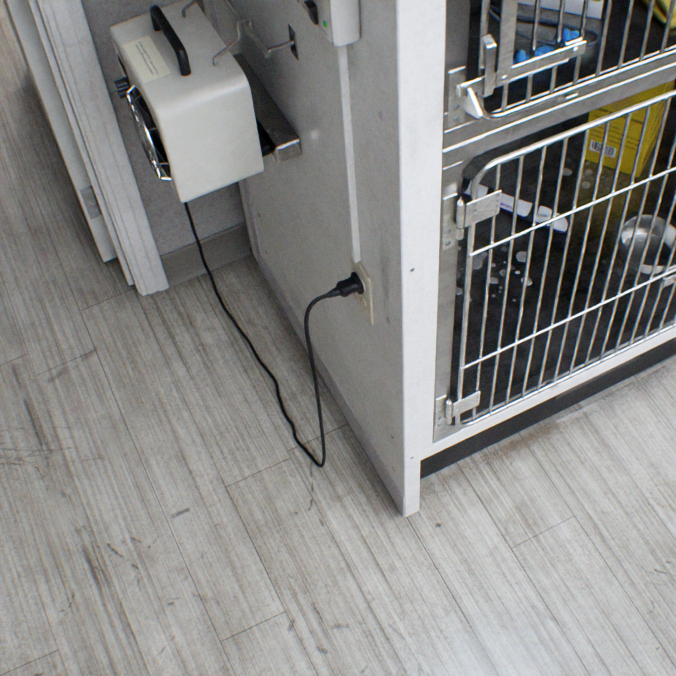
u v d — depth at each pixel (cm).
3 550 201.7
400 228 128.3
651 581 190.5
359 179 136.1
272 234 210.1
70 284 241.8
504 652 184.4
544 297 200.1
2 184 263.7
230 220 234.1
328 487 206.6
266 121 159.2
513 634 186.3
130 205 213.6
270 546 199.7
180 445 214.2
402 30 102.0
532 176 219.4
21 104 282.5
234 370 224.6
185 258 236.2
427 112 114.8
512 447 209.5
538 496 202.7
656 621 185.7
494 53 108.1
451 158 123.5
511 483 204.8
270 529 201.9
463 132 120.7
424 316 148.4
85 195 224.5
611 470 205.0
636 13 134.0
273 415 217.3
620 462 205.9
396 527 200.6
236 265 242.1
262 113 160.4
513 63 125.1
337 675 183.7
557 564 193.9
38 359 229.4
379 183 128.7
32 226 253.9
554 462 206.9
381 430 188.7
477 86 111.8
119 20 178.4
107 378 225.2
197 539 201.4
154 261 230.0
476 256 207.1
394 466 191.0
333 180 148.6
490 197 130.5
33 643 189.8
